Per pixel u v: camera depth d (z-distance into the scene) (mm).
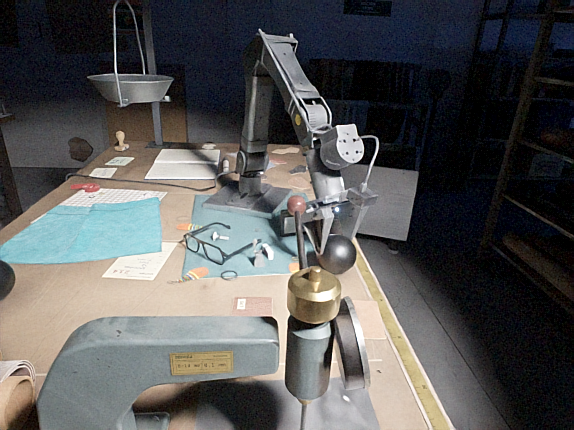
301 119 766
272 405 507
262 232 959
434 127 4198
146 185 1222
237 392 523
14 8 3378
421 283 2336
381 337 632
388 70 3712
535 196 2200
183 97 3774
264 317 374
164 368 346
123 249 849
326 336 348
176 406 500
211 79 3775
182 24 3559
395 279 2362
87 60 3603
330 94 3731
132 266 791
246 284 755
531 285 2375
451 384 1643
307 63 3803
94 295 701
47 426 360
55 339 597
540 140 2286
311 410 503
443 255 2666
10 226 928
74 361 333
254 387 532
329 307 332
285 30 3664
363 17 3685
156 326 351
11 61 3546
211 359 347
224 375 356
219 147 1688
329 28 3695
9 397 435
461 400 1571
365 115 3554
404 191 2451
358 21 3695
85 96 3727
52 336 603
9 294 693
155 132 1633
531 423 1490
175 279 759
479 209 3473
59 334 608
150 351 337
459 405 1549
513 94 3862
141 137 3840
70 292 706
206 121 3933
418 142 3715
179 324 355
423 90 4023
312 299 326
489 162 4058
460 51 3901
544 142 2147
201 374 353
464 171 4190
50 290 709
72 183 1207
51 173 3802
